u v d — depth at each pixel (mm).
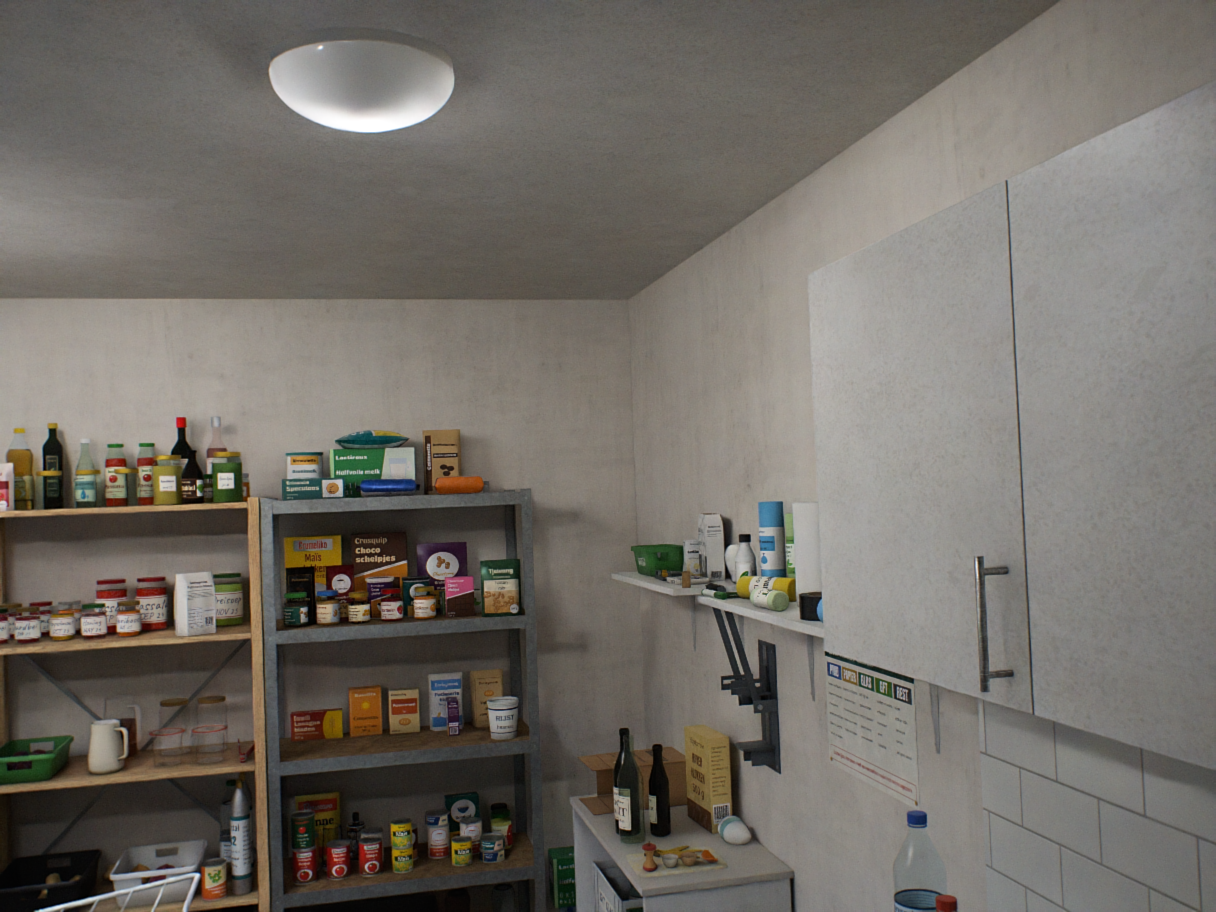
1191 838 1506
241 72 1894
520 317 4208
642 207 2905
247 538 3953
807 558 2431
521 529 4178
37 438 3810
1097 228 1216
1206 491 1075
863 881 2487
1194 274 1081
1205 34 1450
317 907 3958
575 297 4214
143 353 3898
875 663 1753
